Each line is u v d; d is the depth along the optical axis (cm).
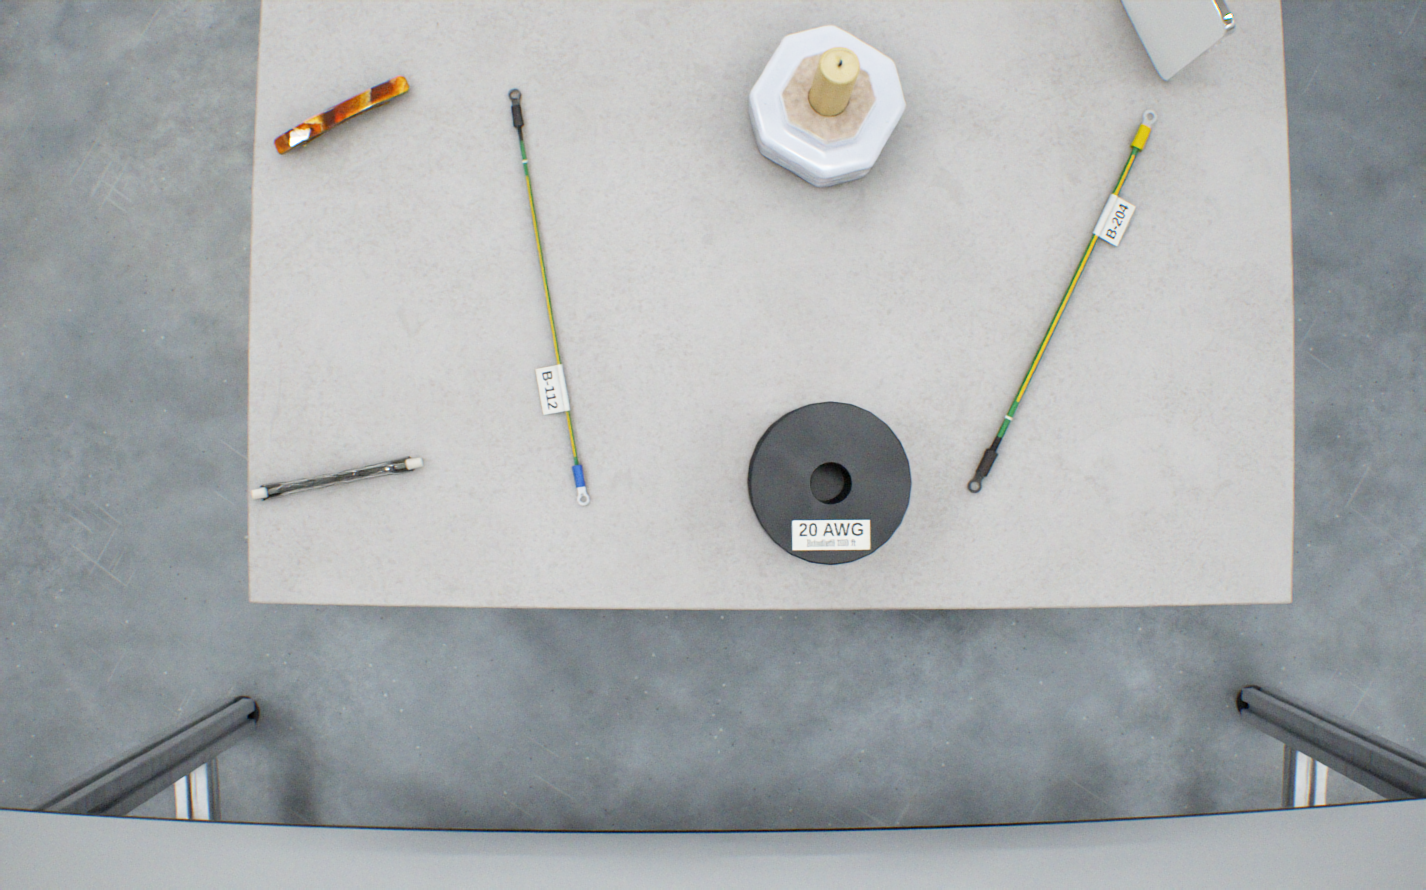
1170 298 104.1
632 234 104.1
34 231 191.8
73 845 110.4
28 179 191.8
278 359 104.1
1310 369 191.8
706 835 119.1
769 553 104.1
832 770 191.8
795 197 104.1
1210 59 104.1
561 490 104.1
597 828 191.8
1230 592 104.1
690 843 116.7
